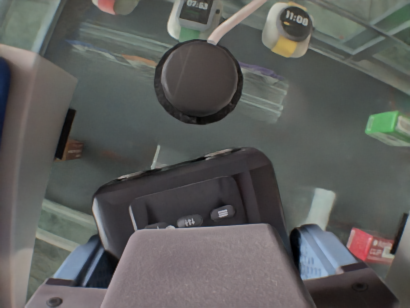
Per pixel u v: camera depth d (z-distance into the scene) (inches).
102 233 4.72
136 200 4.62
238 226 2.73
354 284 2.92
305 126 24.23
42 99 4.67
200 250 2.34
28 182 5.00
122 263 2.19
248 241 2.43
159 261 2.20
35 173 5.22
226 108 6.11
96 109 23.52
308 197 24.26
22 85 4.18
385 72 24.58
